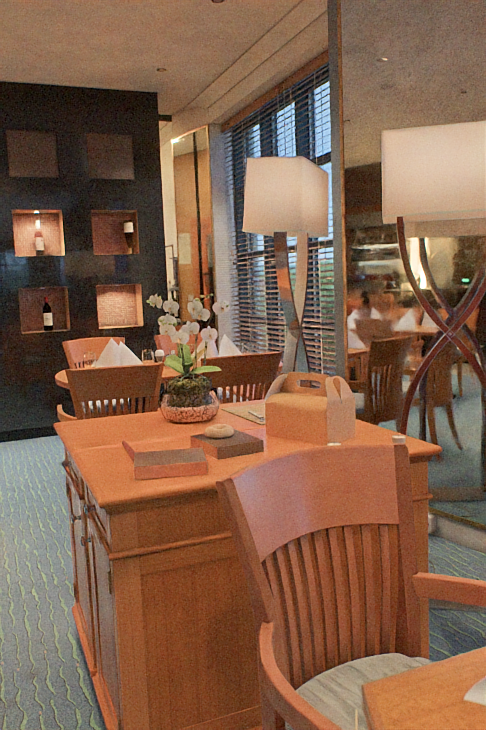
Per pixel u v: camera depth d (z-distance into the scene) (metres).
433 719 0.760
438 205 2.285
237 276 6.245
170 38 4.548
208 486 1.555
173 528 1.562
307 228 2.779
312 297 4.694
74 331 5.721
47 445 5.423
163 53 4.832
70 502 2.278
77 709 1.979
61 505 3.880
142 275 5.899
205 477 1.589
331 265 4.403
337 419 1.872
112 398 3.116
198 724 1.635
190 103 6.140
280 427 1.962
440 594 1.344
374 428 2.039
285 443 1.894
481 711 0.770
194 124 6.217
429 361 2.465
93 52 4.755
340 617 1.361
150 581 1.553
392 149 2.304
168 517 1.555
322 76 4.309
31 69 5.062
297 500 1.345
